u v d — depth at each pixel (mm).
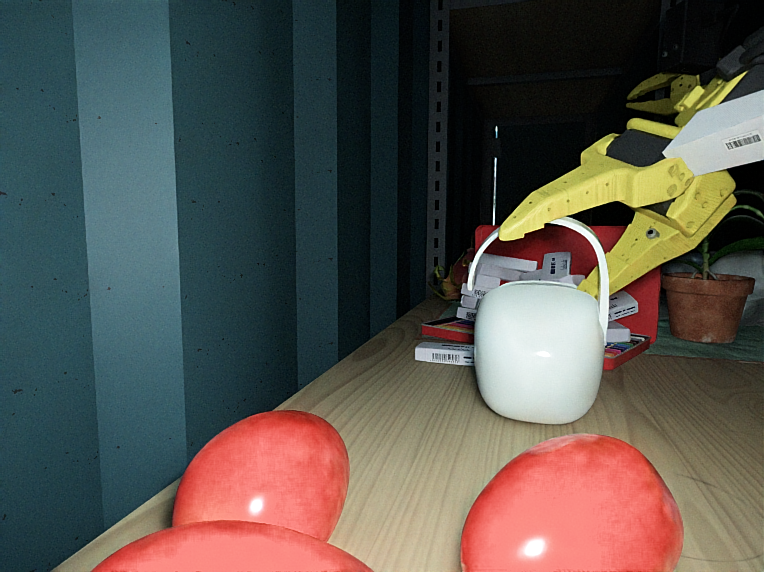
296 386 576
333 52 559
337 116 570
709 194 242
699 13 528
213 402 361
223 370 372
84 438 299
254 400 416
